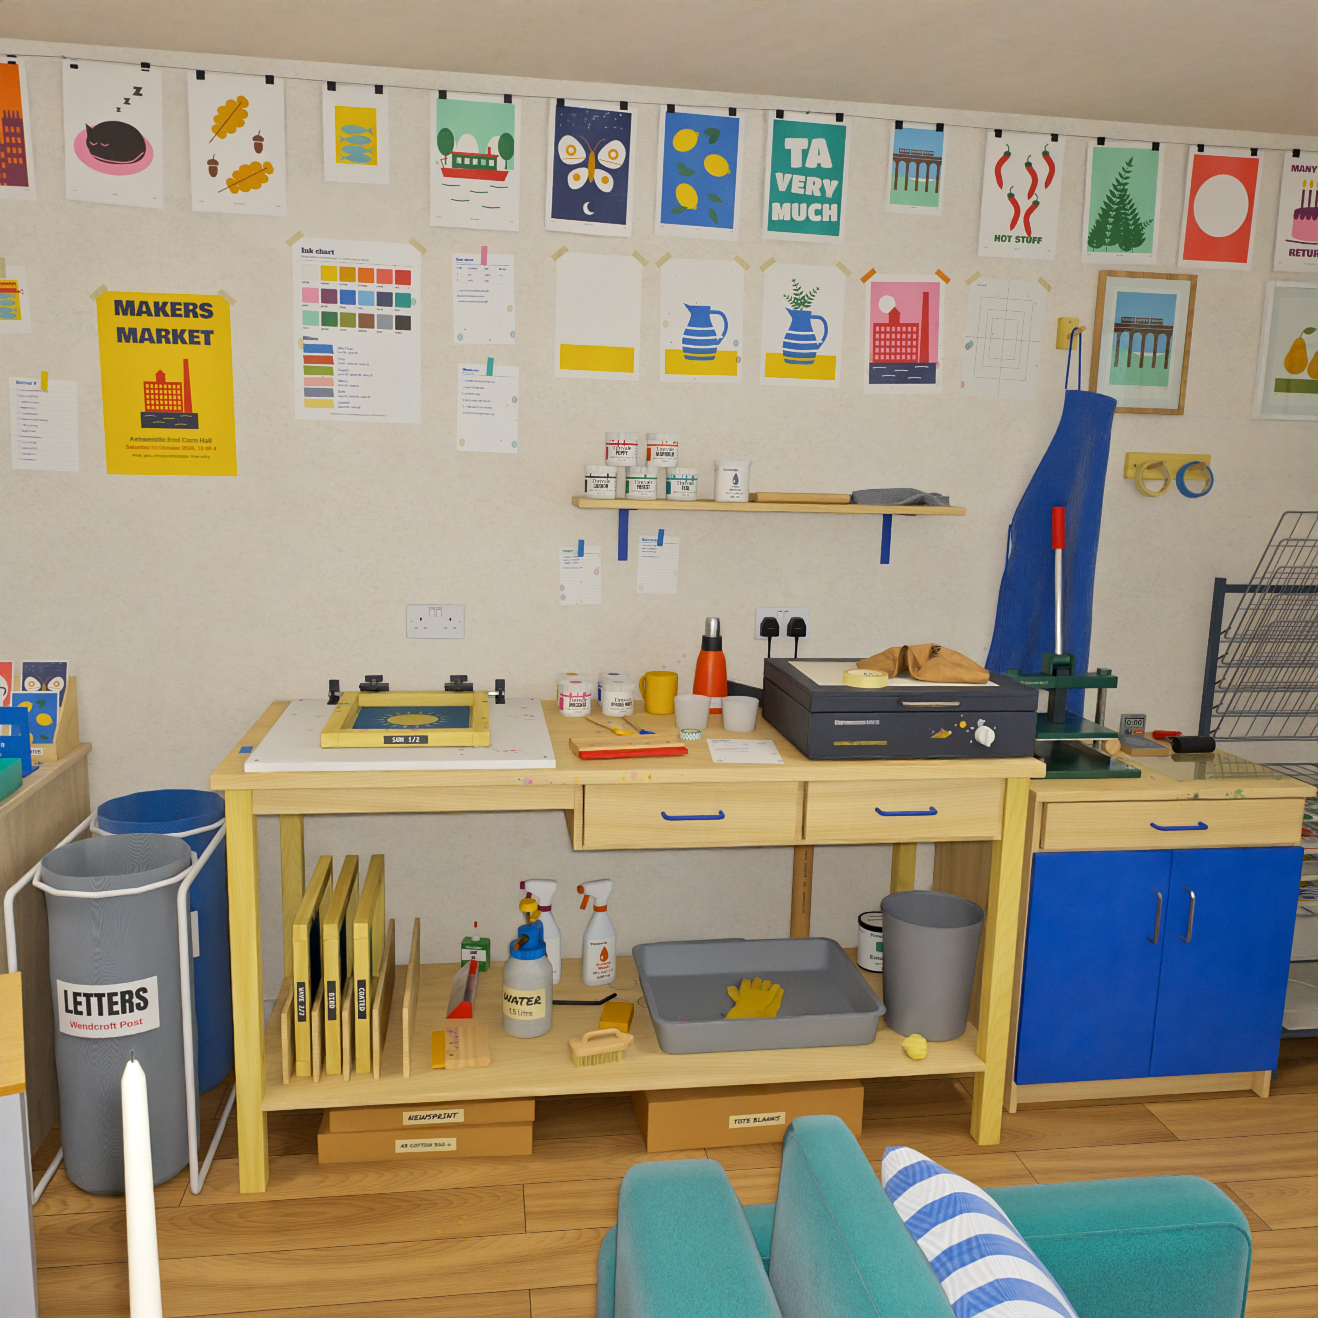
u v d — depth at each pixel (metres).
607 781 2.334
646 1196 1.237
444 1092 2.434
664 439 2.790
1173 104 2.831
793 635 3.054
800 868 3.068
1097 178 2.981
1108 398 2.947
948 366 3.024
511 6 2.327
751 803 2.408
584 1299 2.125
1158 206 3.018
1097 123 2.971
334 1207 2.366
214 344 2.754
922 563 3.106
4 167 2.615
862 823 2.452
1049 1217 1.444
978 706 2.467
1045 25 2.353
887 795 2.450
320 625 2.903
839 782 2.429
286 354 2.782
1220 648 3.278
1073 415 3.013
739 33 2.440
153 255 2.702
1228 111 2.874
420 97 2.728
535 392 2.882
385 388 2.828
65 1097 2.365
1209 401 3.146
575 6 2.318
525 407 2.885
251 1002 2.335
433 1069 2.524
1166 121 2.967
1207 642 3.269
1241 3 2.219
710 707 2.870
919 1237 1.189
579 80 2.767
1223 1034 2.806
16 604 2.790
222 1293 2.116
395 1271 2.185
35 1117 2.520
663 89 2.804
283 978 3.045
